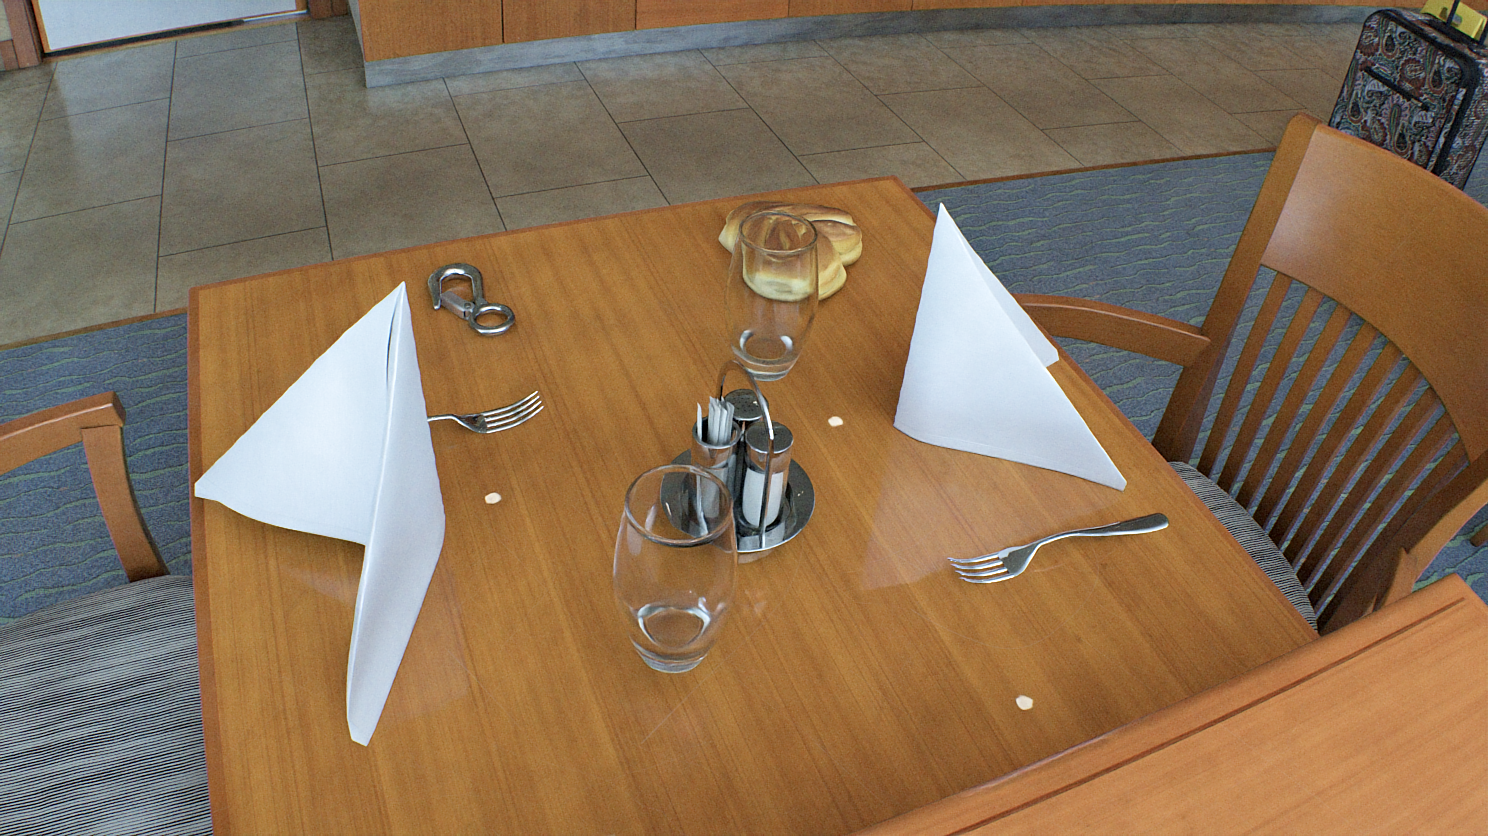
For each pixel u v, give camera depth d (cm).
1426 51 245.7
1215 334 122.8
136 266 227.7
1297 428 216.4
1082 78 345.1
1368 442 110.4
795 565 78.5
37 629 97.7
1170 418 130.9
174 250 233.2
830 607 75.8
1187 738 55.6
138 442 186.8
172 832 84.0
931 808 52.6
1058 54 359.3
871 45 347.9
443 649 70.4
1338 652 61.1
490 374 91.6
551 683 69.2
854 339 99.2
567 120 290.8
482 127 284.9
